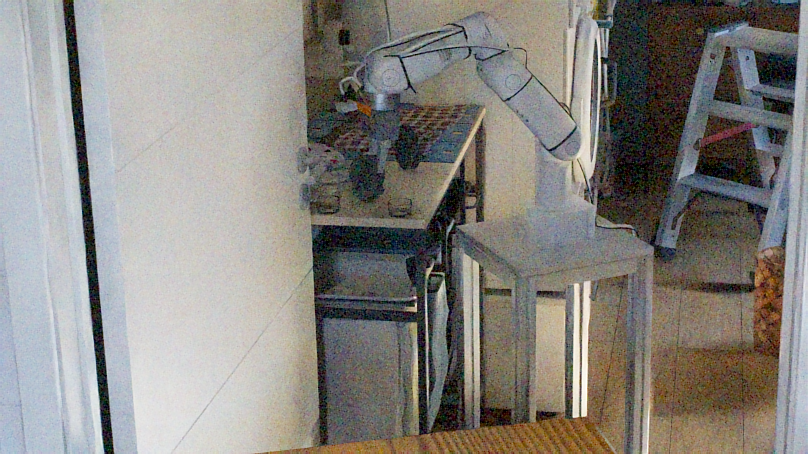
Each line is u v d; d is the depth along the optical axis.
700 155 6.219
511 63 3.400
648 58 6.131
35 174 2.232
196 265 2.749
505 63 3.401
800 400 2.139
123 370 2.489
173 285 2.646
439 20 4.247
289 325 3.316
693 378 4.785
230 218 2.912
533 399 3.587
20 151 2.223
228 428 2.964
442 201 3.728
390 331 3.585
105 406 2.841
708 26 6.051
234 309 2.962
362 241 4.072
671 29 6.079
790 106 6.087
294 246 3.321
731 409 4.588
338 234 4.077
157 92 2.532
